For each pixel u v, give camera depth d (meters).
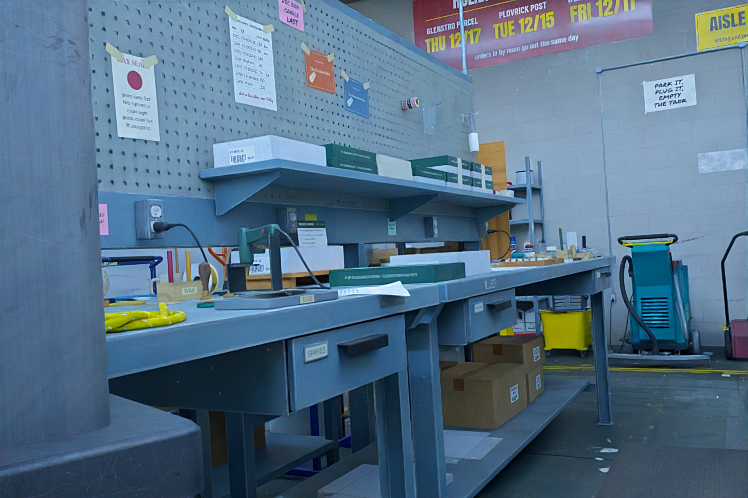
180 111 1.902
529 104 6.822
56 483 0.133
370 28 2.942
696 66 6.100
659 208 6.265
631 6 6.348
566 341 5.846
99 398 0.155
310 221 2.278
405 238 3.123
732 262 5.991
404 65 3.226
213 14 2.049
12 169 0.145
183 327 0.834
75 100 0.155
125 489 0.141
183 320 0.887
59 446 0.141
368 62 2.907
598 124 6.509
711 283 6.072
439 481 1.642
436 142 3.516
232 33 2.120
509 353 3.210
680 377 4.770
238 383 1.090
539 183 6.775
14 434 0.143
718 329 6.053
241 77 2.146
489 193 3.344
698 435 3.344
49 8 0.152
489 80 7.015
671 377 4.786
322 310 1.110
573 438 3.420
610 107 6.454
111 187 1.678
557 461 3.069
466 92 3.956
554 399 3.247
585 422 3.714
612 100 6.445
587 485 2.742
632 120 6.363
